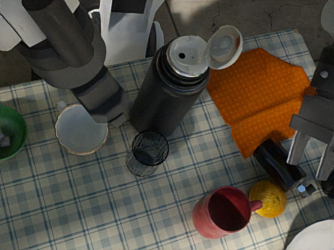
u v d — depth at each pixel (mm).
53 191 851
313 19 2089
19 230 816
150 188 892
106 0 949
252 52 1046
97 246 835
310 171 980
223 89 999
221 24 1971
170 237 869
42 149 873
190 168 924
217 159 943
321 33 2072
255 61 1041
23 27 454
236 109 989
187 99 736
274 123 998
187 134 947
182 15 1943
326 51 762
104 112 597
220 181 928
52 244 820
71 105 914
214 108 981
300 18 2075
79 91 571
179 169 918
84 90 570
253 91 1014
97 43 539
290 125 816
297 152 825
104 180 878
